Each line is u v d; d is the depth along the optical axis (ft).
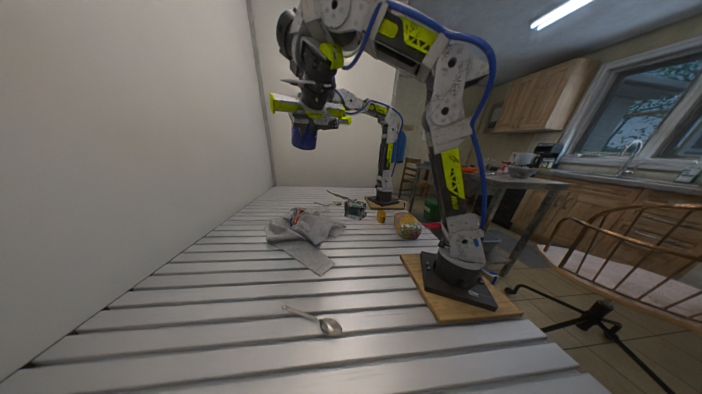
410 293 1.211
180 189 1.479
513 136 8.781
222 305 1.043
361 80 3.224
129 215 1.107
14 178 0.705
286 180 3.879
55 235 0.811
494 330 0.992
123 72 1.071
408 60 0.947
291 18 0.880
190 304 1.069
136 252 1.148
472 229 1.035
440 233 5.572
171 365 0.758
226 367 0.763
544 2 4.283
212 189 1.874
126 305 1.012
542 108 6.806
